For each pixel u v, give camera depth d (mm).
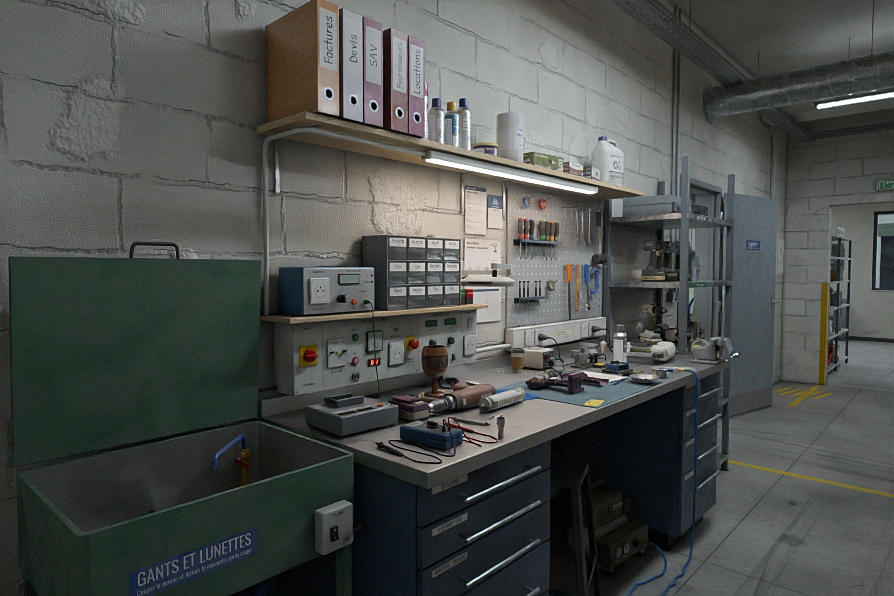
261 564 1267
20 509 1297
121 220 1527
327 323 1881
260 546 1264
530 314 2935
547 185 2908
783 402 5854
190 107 1652
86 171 1463
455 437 1529
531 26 2896
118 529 1049
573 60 3206
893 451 4276
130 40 1530
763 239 5476
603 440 2949
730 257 3796
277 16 1848
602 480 2725
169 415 1571
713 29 4659
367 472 1524
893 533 2946
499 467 1621
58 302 1352
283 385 1833
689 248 3552
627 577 2524
